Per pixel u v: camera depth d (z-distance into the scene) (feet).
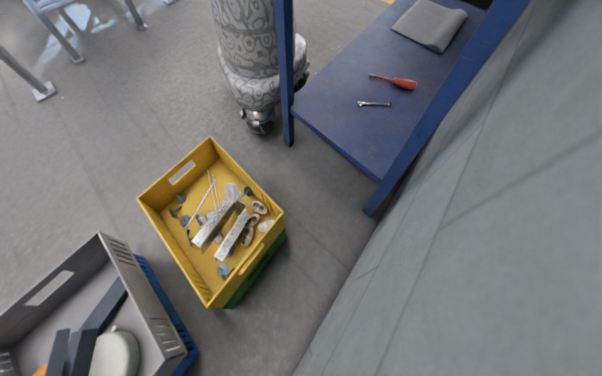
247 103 2.931
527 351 0.270
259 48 2.558
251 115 3.105
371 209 2.711
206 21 5.145
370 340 0.764
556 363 0.236
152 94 3.970
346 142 2.522
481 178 0.689
